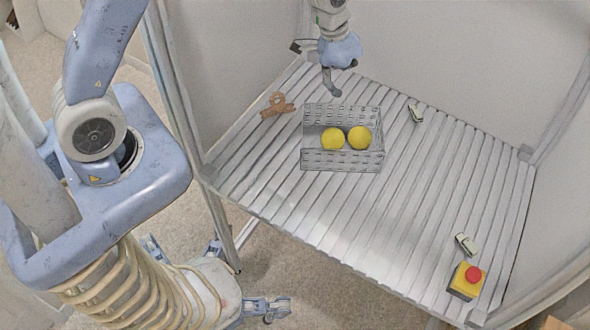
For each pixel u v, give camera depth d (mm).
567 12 700
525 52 868
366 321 1553
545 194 879
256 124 1137
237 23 919
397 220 976
